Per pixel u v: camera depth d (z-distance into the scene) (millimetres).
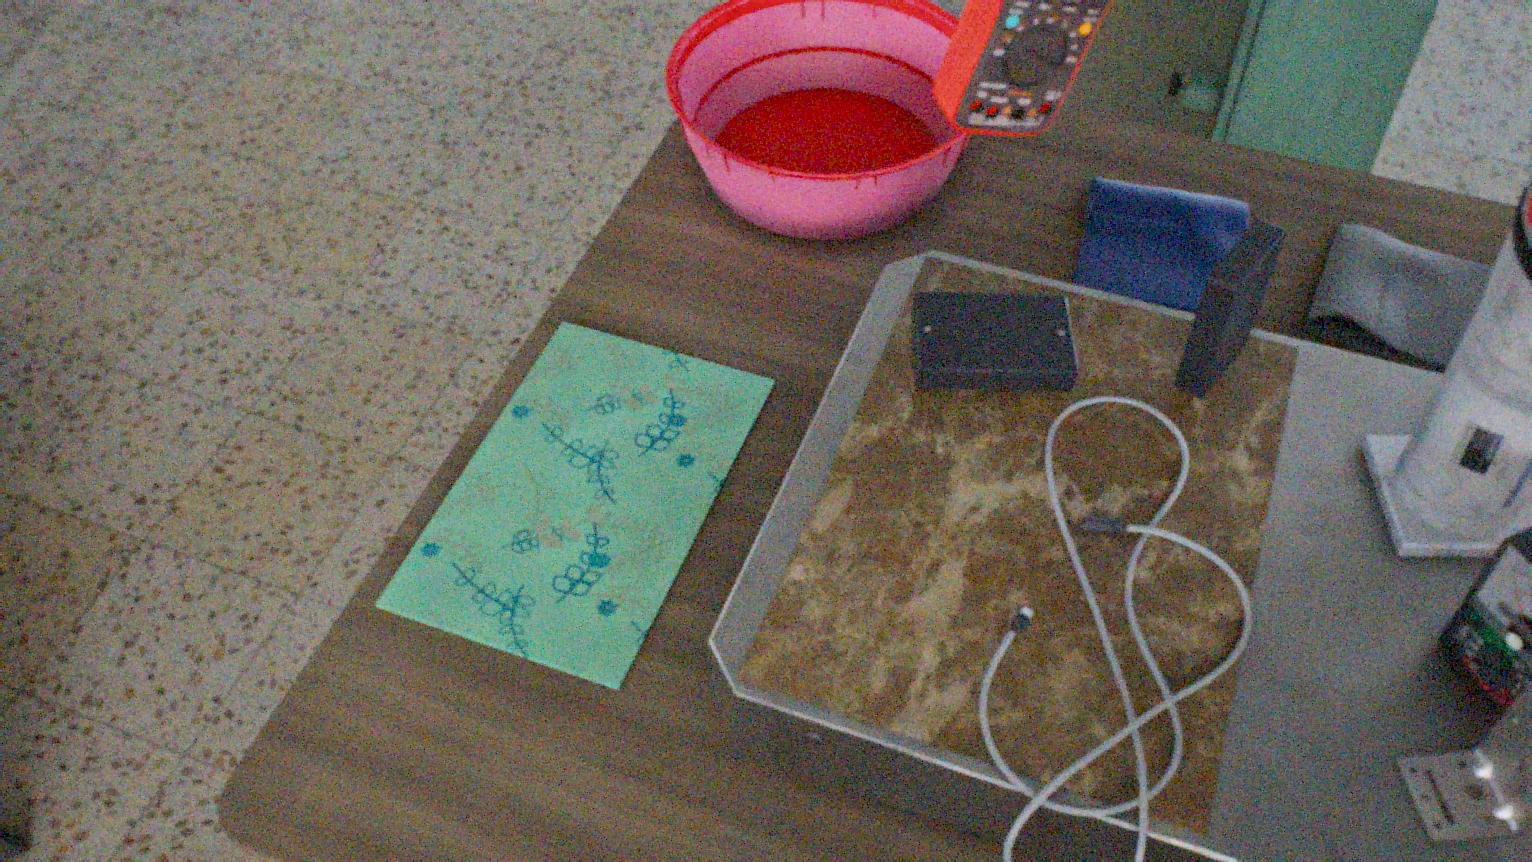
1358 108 2445
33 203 2900
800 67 1652
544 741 1121
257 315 2680
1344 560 1083
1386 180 1552
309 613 2241
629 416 1337
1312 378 1206
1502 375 966
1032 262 1474
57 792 2046
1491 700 1001
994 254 1483
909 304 1270
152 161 2984
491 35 3269
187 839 1997
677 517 1259
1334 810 951
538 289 2716
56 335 2652
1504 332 946
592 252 1492
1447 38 3215
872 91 1656
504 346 2618
